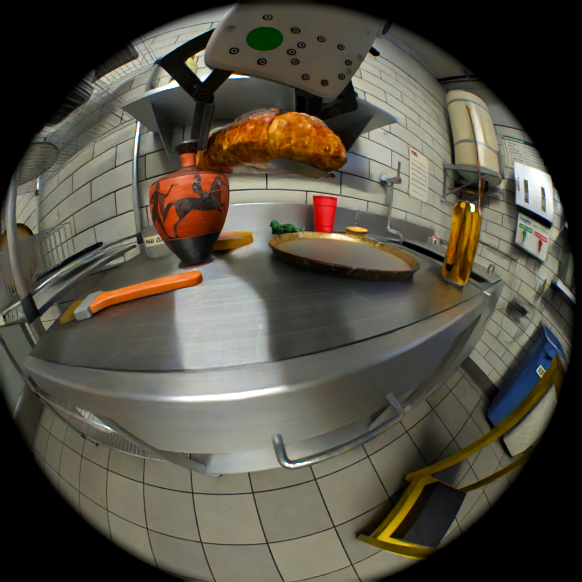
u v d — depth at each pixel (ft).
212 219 0.666
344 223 2.097
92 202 1.060
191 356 0.310
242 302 0.500
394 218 2.216
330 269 0.662
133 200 1.221
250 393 0.252
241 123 0.216
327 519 0.947
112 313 0.416
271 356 0.324
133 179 1.099
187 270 0.756
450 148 1.605
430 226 2.547
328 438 1.738
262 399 0.257
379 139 1.574
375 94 1.086
